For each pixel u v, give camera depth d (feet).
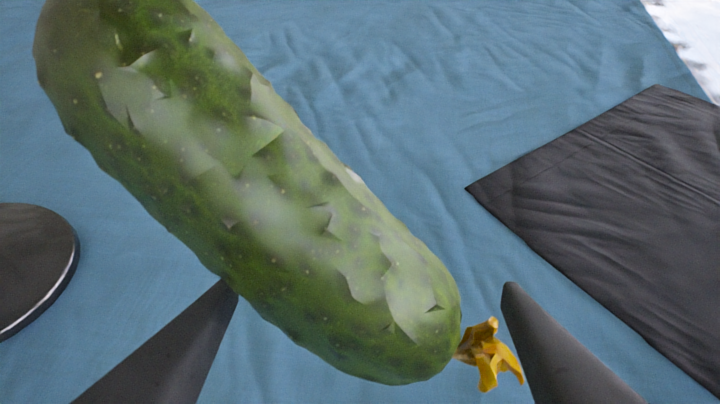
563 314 1.004
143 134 0.369
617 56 1.914
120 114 0.368
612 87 1.727
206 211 0.385
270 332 0.954
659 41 2.030
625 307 1.013
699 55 1.947
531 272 1.085
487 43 1.972
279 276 0.392
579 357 0.387
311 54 1.856
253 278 0.403
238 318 0.976
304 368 0.900
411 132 1.483
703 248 1.144
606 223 1.197
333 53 1.867
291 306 0.405
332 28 2.040
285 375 0.888
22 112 1.506
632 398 0.347
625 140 1.469
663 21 2.201
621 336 0.969
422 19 2.138
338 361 0.438
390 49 1.907
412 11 2.204
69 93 0.377
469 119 1.546
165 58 0.370
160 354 0.381
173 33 0.382
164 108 0.366
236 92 0.390
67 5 0.375
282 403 0.850
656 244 1.149
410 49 1.912
